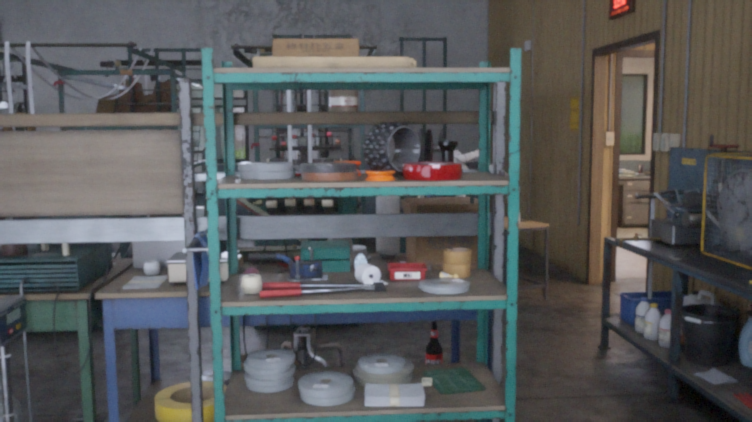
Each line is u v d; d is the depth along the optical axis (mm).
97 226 2665
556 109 7157
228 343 4694
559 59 7042
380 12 9901
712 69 4271
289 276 2625
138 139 2627
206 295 2755
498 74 2223
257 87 2601
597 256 6314
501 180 2266
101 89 9749
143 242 3184
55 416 3512
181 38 9748
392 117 2697
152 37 9718
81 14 9616
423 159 8221
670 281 4839
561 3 6955
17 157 2603
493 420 2826
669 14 4791
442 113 2709
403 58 2259
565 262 6958
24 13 9561
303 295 2326
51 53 9646
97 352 4520
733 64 4050
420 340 4731
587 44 6289
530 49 7981
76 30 9635
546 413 3510
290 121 2671
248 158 10023
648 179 9756
